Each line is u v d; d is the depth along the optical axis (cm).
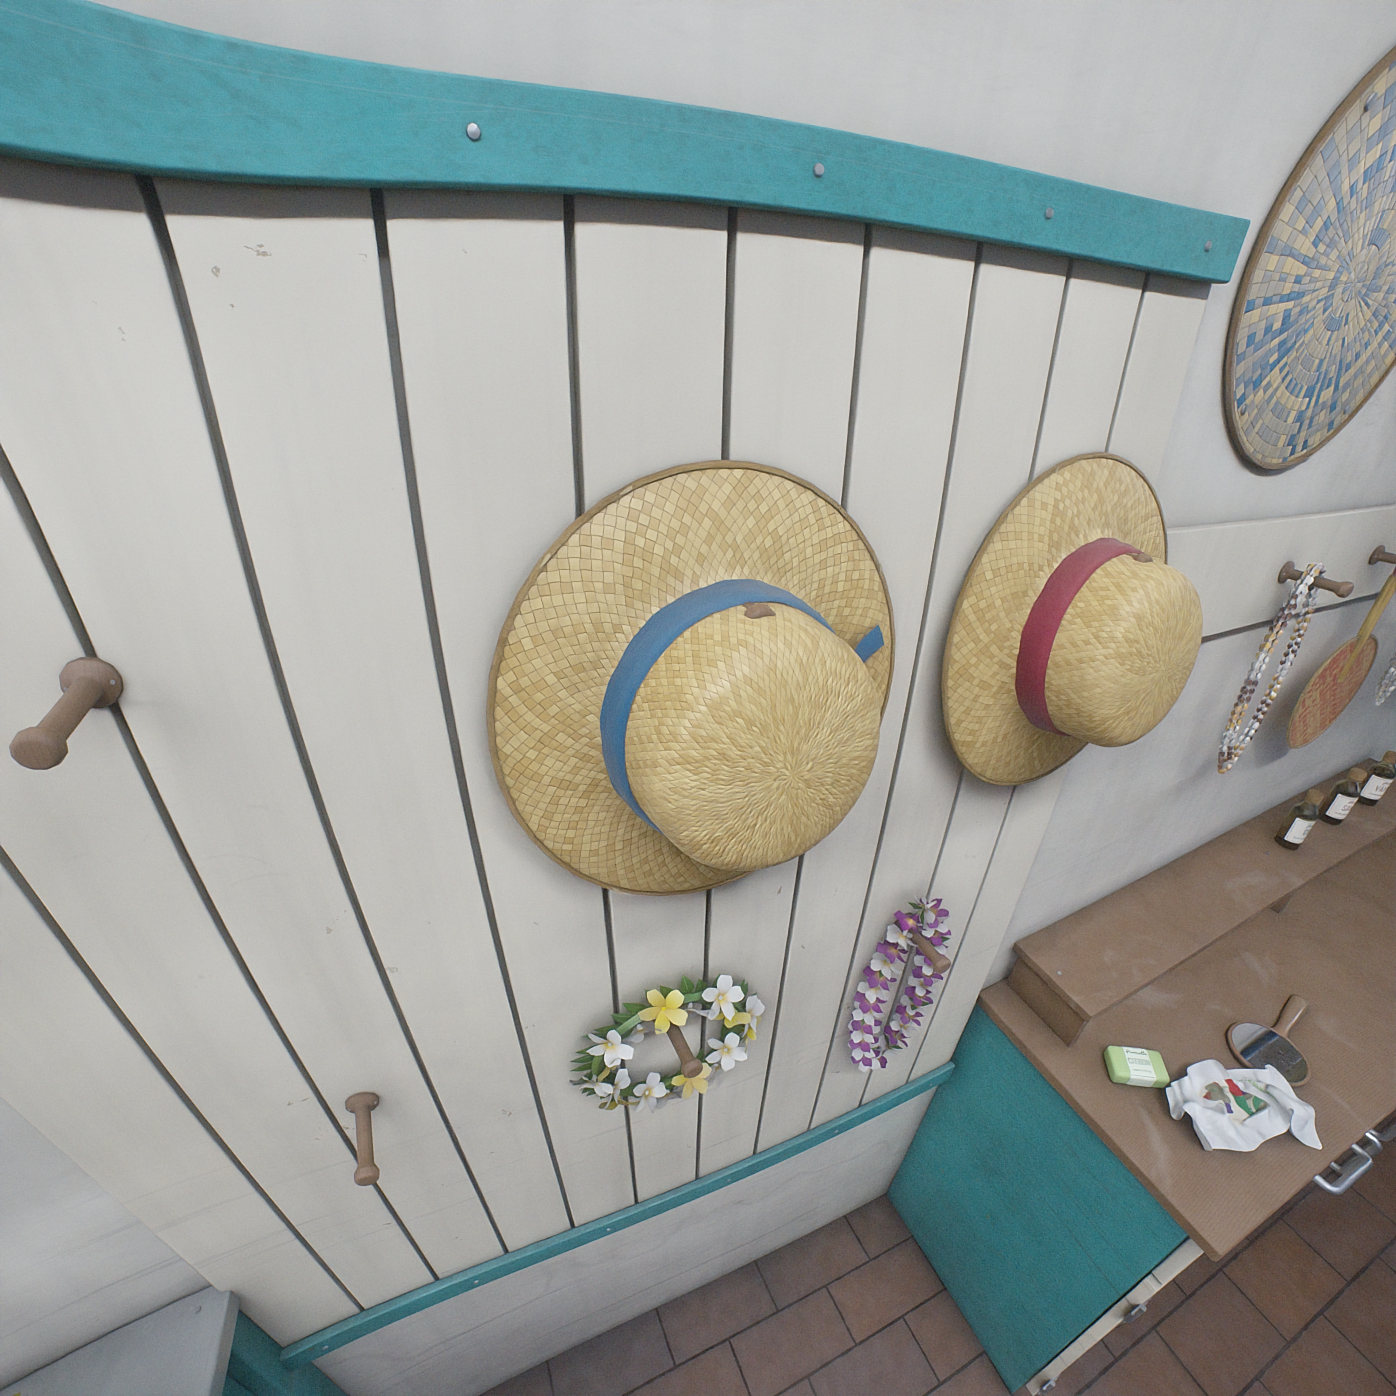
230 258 29.8
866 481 51.5
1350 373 73.0
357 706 43.7
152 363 30.5
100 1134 50.9
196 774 41.0
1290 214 57.3
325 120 27.9
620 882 56.4
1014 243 45.1
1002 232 44.2
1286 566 85.4
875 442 50.1
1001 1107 109.1
